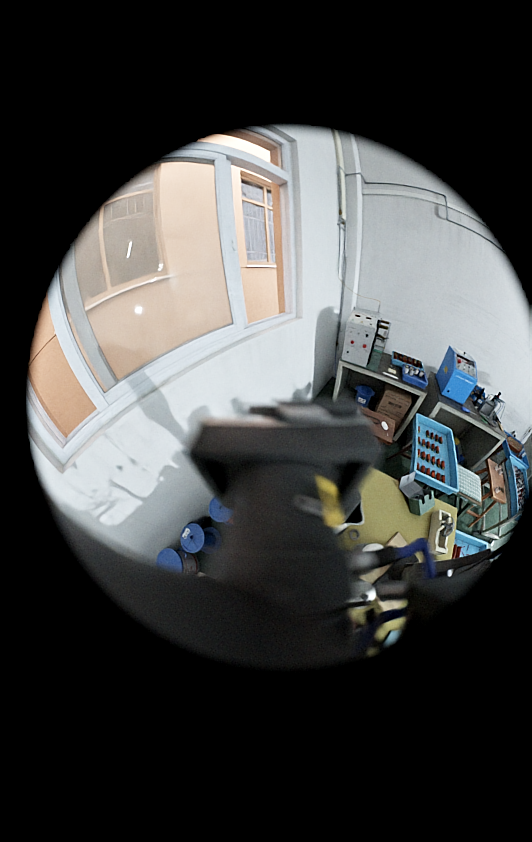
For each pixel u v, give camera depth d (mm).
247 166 296
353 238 1147
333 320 1703
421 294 1177
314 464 64
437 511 334
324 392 2170
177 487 684
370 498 468
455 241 546
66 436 250
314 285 1102
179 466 669
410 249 963
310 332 1338
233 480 74
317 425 74
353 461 81
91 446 280
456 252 617
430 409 1031
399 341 1662
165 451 579
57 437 174
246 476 60
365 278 1500
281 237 811
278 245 864
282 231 751
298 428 73
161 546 626
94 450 291
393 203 713
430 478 598
